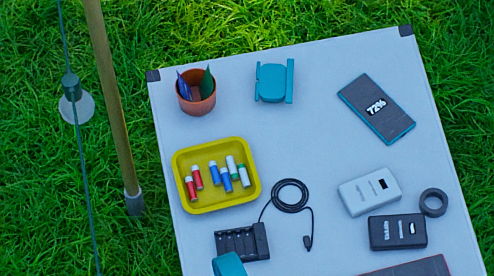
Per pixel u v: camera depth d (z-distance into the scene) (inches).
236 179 102.45
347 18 141.82
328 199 102.05
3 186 133.62
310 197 102.17
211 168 102.78
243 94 106.58
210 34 140.59
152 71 107.76
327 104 105.94
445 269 98.60
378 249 99.48
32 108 137.75
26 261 129.64
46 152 134.01
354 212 100.56
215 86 104.17
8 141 135.95
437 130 104.58
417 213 100.35
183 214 101.80
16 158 134.70
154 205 131.77
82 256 130.15
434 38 139.21
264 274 99.32
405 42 108.43
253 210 101.79
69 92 46.91
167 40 139.62
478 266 99.15
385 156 103.64
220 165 103.46
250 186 102.25
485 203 131.92
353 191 101.32
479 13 141.62
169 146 104.57
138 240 130.84
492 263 128.31
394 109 105.04
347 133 104.67
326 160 103.62
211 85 103.40
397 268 98.74
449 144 134.06
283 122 105.29
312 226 100.85
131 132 136.63
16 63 140.03
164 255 129.14
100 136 135.87
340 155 103.79
